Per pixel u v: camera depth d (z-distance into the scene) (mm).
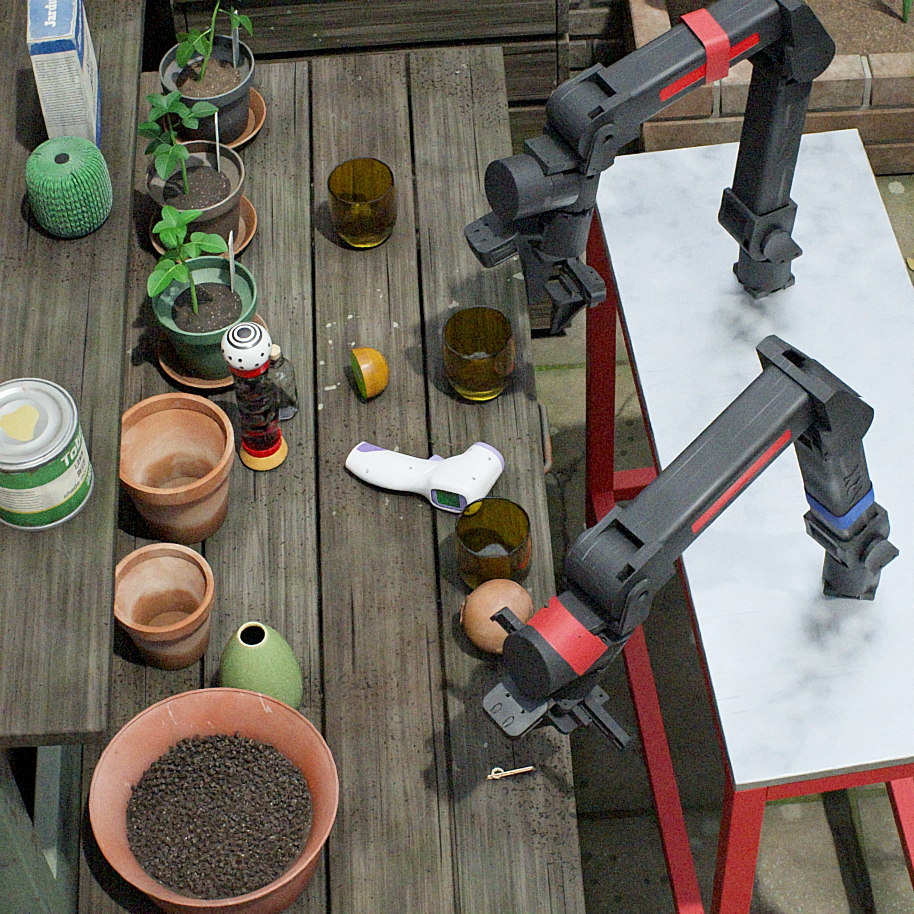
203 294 2572
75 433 1853
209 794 2198
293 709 2207
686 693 3280
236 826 2180
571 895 2188
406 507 2480
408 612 2397
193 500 2375
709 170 2764
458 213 2743
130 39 2259
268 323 2649
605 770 3208
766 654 2340
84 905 2199
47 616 1839
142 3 2295
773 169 2471
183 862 2153
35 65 2042
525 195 2271
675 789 2951
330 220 2744
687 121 3771
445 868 2211
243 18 2736
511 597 2316
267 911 2157
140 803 2199
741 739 2280
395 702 2330
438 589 2446
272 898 2129
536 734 2301
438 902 2189
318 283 2683
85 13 2287
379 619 2393
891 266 2658
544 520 2462
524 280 2456
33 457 1829
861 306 2622
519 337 2620
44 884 2058
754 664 2334
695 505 1976
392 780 2274
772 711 2298
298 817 2179
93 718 1778
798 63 2337
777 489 2468
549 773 2272
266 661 2232
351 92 2879
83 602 1846
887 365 2567
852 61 3731
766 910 3062
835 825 3137
